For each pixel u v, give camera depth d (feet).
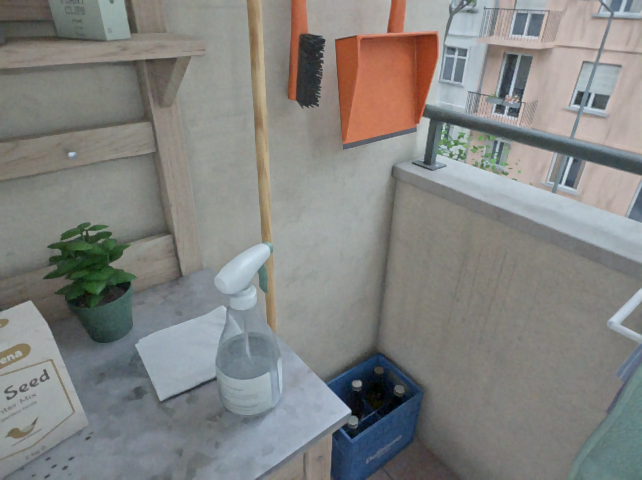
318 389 1.862
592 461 1.638
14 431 1.466
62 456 1.576
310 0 2.526
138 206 2.390
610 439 1.539
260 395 1.670
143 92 2.090
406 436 4.514
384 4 2.882
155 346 2.051
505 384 3.484
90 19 1.571
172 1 2.068
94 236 1.938
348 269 3.879
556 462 3.316
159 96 2.038
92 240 1.992
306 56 2.375
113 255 1.997
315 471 1.932
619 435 1.504
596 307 2.699
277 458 1.583
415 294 4.021
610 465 1.573
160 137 2.150
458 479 4.347
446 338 3.870
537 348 3.137
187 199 2.389
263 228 2.779
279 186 2.968
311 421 1.722
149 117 2.137
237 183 2.739
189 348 2.041
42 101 1.908
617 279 2.547
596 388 2.866
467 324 3.614
